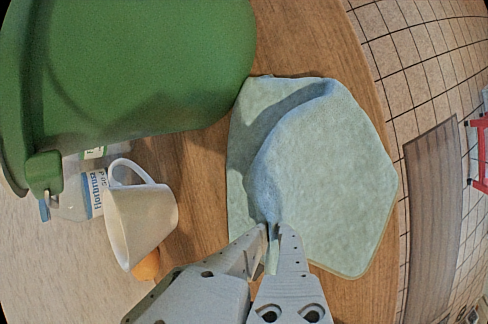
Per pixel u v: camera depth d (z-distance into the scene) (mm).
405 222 714
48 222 126
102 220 242
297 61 141
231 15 98
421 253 635
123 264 166
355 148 112
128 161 201
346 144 114
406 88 642
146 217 171
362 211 125
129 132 87
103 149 212
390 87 699
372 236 122
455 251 427
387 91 713
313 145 120
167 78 78
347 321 138
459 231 415
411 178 678
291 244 77
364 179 117
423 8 428
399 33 599
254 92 143
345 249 134
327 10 120
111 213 182
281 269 62
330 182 128
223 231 198
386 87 713
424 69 543
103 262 220
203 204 207
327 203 134
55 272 114
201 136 197
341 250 136
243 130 157
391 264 114
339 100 103
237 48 120
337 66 125
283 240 82
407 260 701
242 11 112
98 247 219
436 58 462
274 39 147
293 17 136
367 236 124
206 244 213
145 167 263
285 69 147
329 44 125
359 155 112
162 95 84
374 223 120
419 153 636
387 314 114
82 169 219
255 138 155
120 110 65
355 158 115
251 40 139
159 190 211
